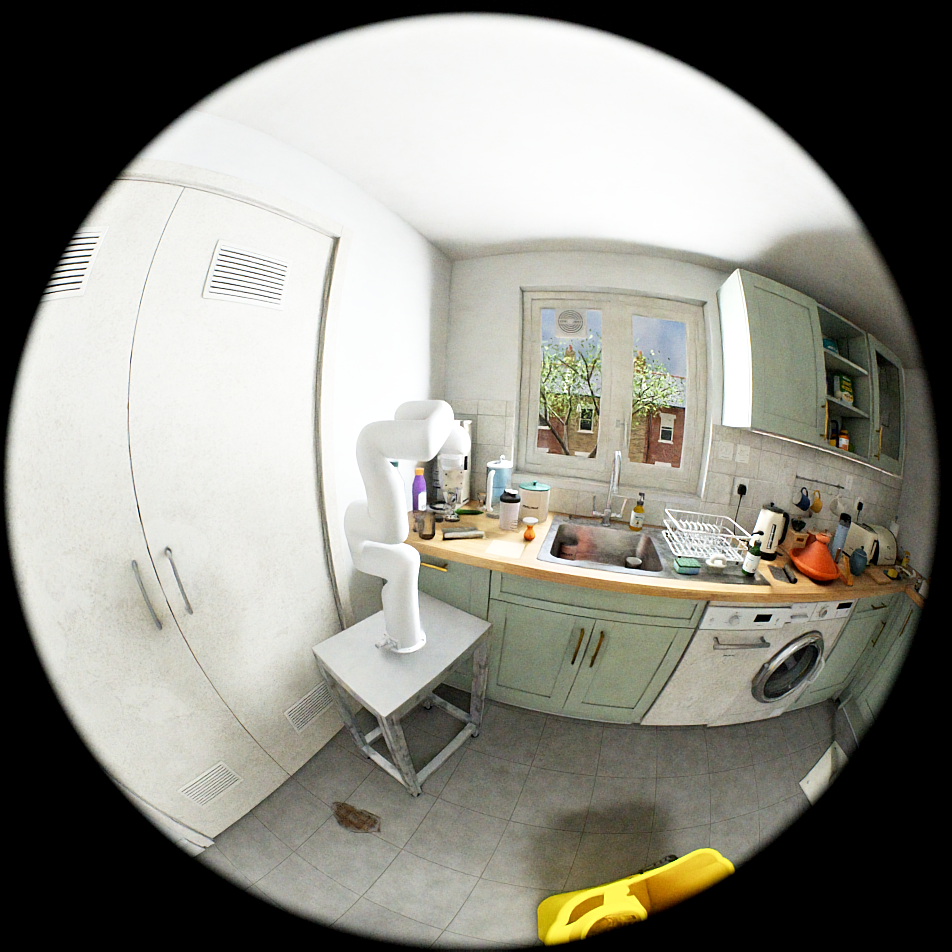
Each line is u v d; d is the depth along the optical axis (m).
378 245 0.861
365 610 1.135
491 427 1.508
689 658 0.762
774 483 0.953
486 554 0.995
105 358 0.189
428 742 0.960
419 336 1.261
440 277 1.317
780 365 0.652
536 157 0.517
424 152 0.507
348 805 0.554
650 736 0.863
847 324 0.358
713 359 1.003
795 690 0.531
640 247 0.942
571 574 0.864
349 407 0.948
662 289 1.022
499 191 0.737
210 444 0.502
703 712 0.745
